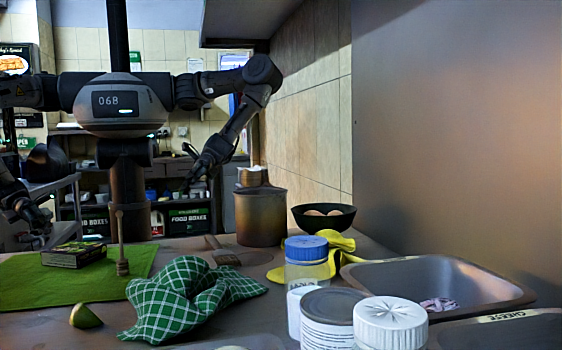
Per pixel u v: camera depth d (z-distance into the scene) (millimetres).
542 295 470
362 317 269
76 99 1021
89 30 3782
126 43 1112
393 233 809
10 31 3289
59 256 720
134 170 1110
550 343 365
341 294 396
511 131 502
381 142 838
